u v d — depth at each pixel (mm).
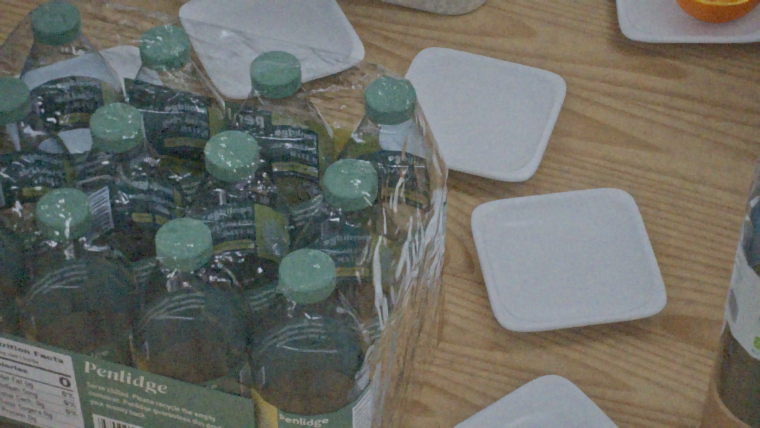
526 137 1294
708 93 1336
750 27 1367
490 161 1280
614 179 1280
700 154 1296
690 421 1145
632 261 1217
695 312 1202
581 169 1286
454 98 1321
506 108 1314
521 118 1307
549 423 1134
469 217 1257
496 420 1129
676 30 1369
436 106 1315
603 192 1245
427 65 1333
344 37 1353
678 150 1298
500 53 1364
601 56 1362
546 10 1395
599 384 1164
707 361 1176
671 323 1196
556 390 1139
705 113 1323
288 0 1388
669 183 1278
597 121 1317
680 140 1305
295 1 1388
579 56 1362
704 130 1311
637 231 1225
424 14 1392
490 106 1315
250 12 1380
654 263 1204
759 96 1334
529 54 1363
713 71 1353
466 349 1182
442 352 1181
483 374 1169
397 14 1392
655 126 1314
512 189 1274
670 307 1205
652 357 1178
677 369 1172
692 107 1327
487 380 1166
